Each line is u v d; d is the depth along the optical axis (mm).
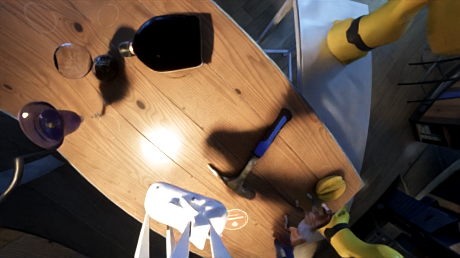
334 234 538
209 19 349
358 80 543
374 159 1828
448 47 213
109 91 357
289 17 1315
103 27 316
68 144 369
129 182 418
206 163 431
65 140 365
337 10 472
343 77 533
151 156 409
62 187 1071
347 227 542
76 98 345
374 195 2014
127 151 397
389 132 1767
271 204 490
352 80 540
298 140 448
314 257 2157
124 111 374
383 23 283
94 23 309
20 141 1041
